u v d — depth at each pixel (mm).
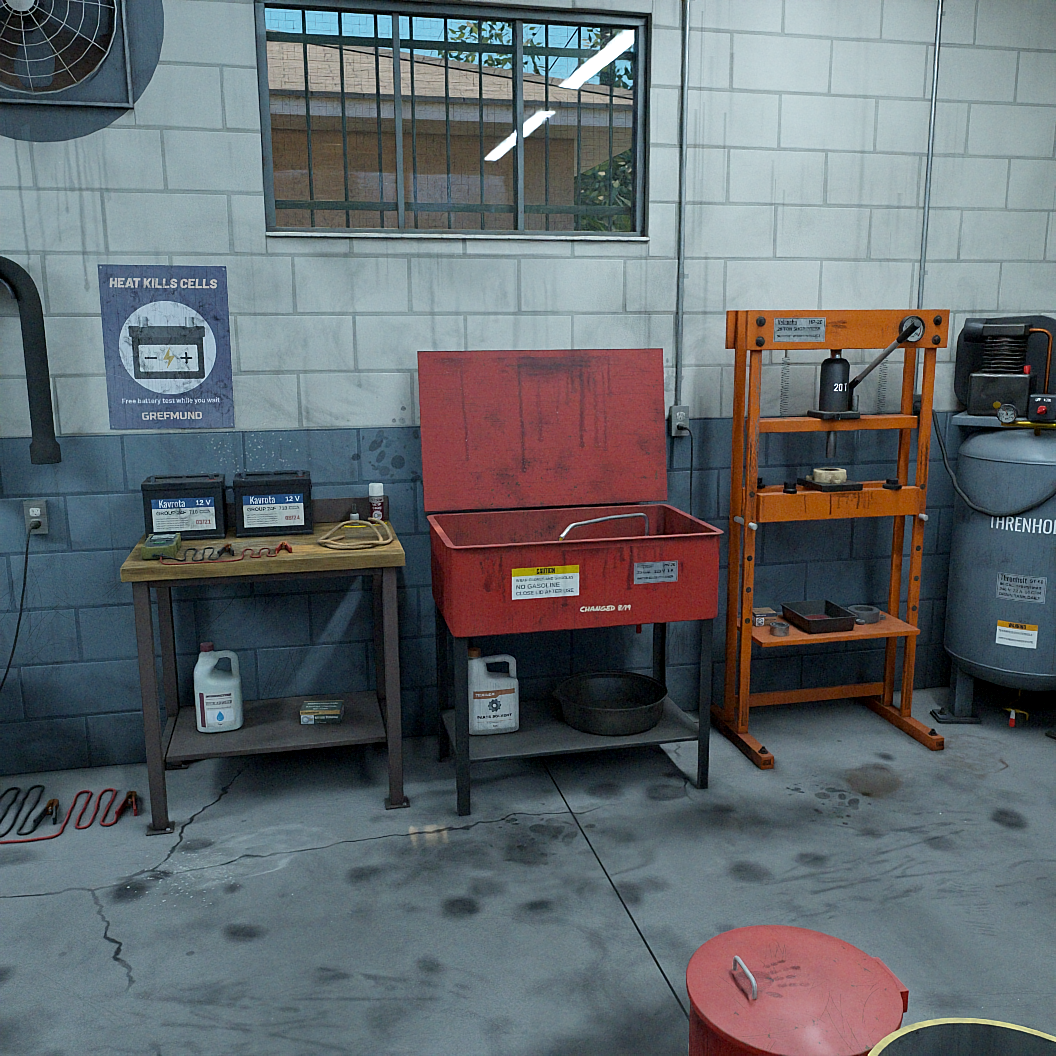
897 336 3746
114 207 3449
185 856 3154
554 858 3131
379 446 3798
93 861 3127
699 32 3779
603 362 3836
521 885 2982
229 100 3465
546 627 3304
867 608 4092
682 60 3784
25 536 3582
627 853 3158
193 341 3581
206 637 3790
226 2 3410
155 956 2658
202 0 3392
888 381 4221
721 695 4322
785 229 3997
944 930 2753
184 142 3459
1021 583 3823
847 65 3929
